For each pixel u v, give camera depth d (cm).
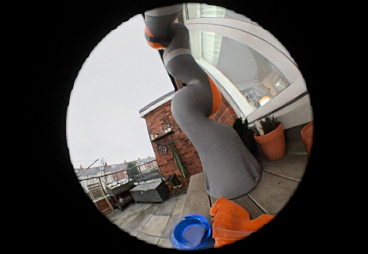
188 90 23.0
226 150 17.1
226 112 60.9
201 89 22.9
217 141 18.3
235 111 53.9
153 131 198.5
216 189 15.3
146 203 102.2
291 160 6.5
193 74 22.3
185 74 23.2
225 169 15.6
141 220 44.6
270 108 22.0
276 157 11.8
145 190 108.4
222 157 16.9
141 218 49.6
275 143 12.1
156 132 196.5
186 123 22.4
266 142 14.6
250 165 14.8
